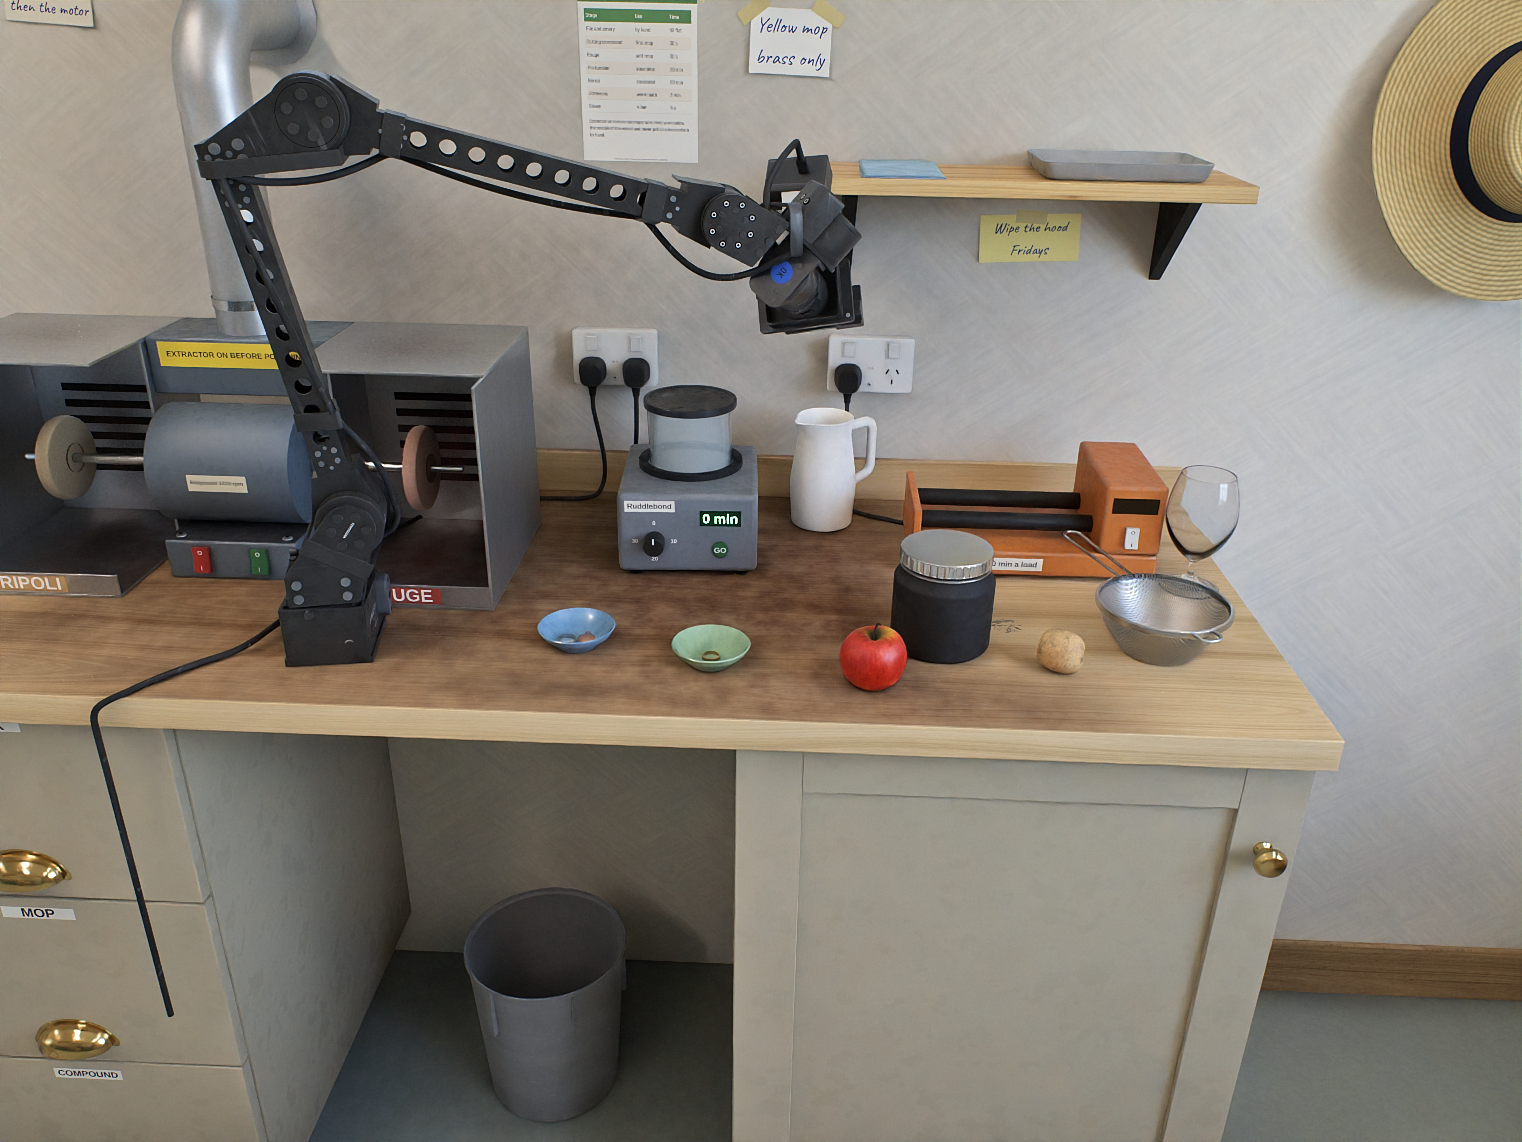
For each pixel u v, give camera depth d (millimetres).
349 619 1243
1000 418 1675
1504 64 1384
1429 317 1591
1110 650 1321
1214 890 1299
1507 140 1358
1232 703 1223
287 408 1421
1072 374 1644
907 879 1310
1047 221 1557
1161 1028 1387
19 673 1237
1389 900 2004
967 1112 1458
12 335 1421
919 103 1504
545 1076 1763
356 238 1604
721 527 1442
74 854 1332
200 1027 1439
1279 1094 1884
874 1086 1446
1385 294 1581
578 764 1954
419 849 2042
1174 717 1196
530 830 2015
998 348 1632
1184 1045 1387
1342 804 1926
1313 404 1648
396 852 2008
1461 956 2033
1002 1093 1442
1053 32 1463
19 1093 1501
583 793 1978
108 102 1543
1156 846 1277
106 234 1616
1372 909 2013
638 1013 2014
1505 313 1585
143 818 1307
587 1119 1820
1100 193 1387
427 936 2124
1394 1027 2013
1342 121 1493
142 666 1254
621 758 1945
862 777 1246
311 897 1656
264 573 1431
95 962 1401
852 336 1613
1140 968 1350
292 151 1052
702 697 1216
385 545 1535
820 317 1293
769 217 1179
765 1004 1386
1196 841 1272
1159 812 1259
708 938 2100
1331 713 1855
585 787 1973
